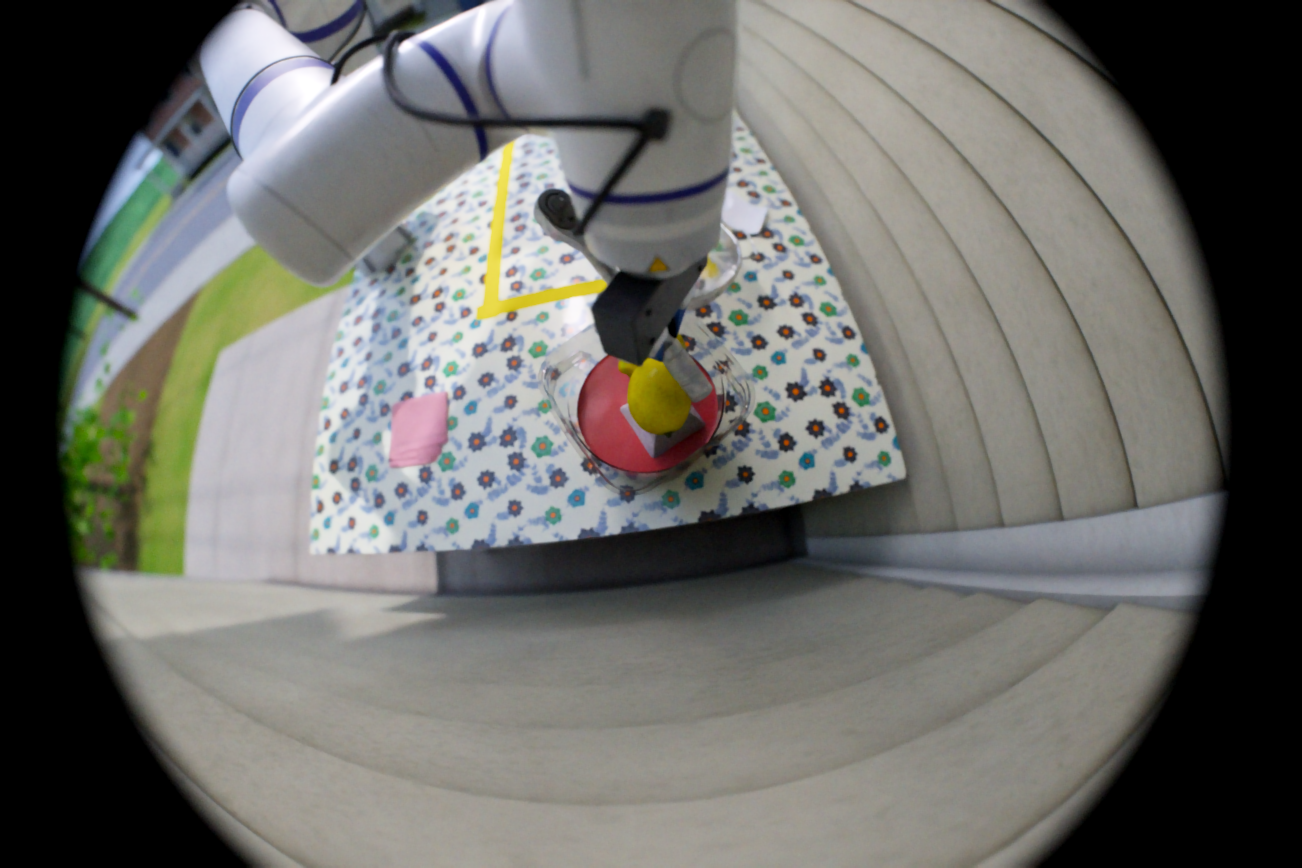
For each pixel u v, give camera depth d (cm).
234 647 32.7
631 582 137.1
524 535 59.0
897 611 40.8
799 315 67.9
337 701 25.5
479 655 50.6
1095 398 21.7
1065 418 26.0
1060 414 26.7
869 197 54.8
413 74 11.1
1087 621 16.0
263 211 9.9
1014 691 13.8
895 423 63.6
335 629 57.3
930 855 6.4
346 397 70.6
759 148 86.3
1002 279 32.0
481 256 79.1
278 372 190.1
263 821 6.8
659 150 13.3
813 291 69.5
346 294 203.0
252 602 73.8
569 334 69.9
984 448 41.2
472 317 73.4
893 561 66.0
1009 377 34.7
